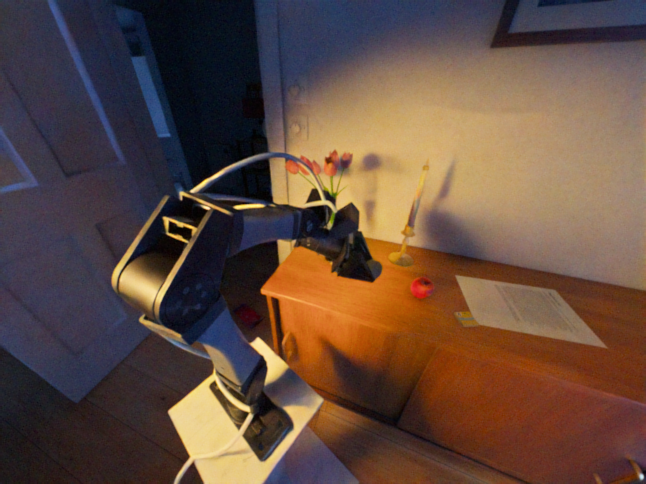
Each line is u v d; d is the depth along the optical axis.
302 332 0.838
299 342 0.882
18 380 1.239
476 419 0.702
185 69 2.846
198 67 2.783
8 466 0.952
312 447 1.002
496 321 0.625
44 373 0.998
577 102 0.585
